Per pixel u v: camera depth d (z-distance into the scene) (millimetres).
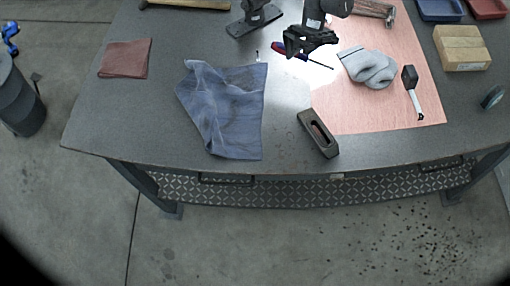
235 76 945
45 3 2642
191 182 1178
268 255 1140
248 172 707
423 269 988
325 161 726
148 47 1029
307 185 1173
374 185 1149
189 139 777
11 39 2231
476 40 952
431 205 1268
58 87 1876
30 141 1498
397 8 1172
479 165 1059
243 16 1158
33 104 1552
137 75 934
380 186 1142
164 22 1138
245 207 1123
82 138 746
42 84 1881
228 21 1138
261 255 1140
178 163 719
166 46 1044
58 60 2076
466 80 887
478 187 1288
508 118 752
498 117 762
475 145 706
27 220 1063
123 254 1065
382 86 881
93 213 1220
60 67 2023
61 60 2079
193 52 1024
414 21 1114
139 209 1289
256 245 1182
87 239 1086
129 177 965
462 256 990
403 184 1135
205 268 1069
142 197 1347
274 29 1103
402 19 1123
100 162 1479
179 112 843
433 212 1233
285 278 1040
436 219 1198
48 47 2179
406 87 870
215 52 1024
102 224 1179
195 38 1074
